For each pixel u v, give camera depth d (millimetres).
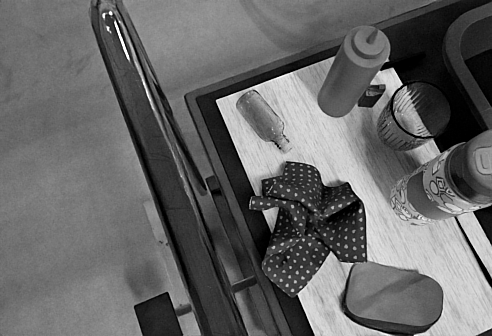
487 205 455
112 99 1356
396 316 527
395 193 594
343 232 550
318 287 581
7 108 1343
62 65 1385
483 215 613
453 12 702
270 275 569
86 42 1409
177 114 1345
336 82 557
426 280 558
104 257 1225
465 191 441
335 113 631
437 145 640
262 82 664
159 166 273
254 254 597
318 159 629
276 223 592
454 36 571
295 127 642
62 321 1178
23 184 1279
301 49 1412
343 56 508
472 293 581
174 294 1200
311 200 549
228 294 257
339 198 554
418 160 630
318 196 579
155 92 295
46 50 1399
